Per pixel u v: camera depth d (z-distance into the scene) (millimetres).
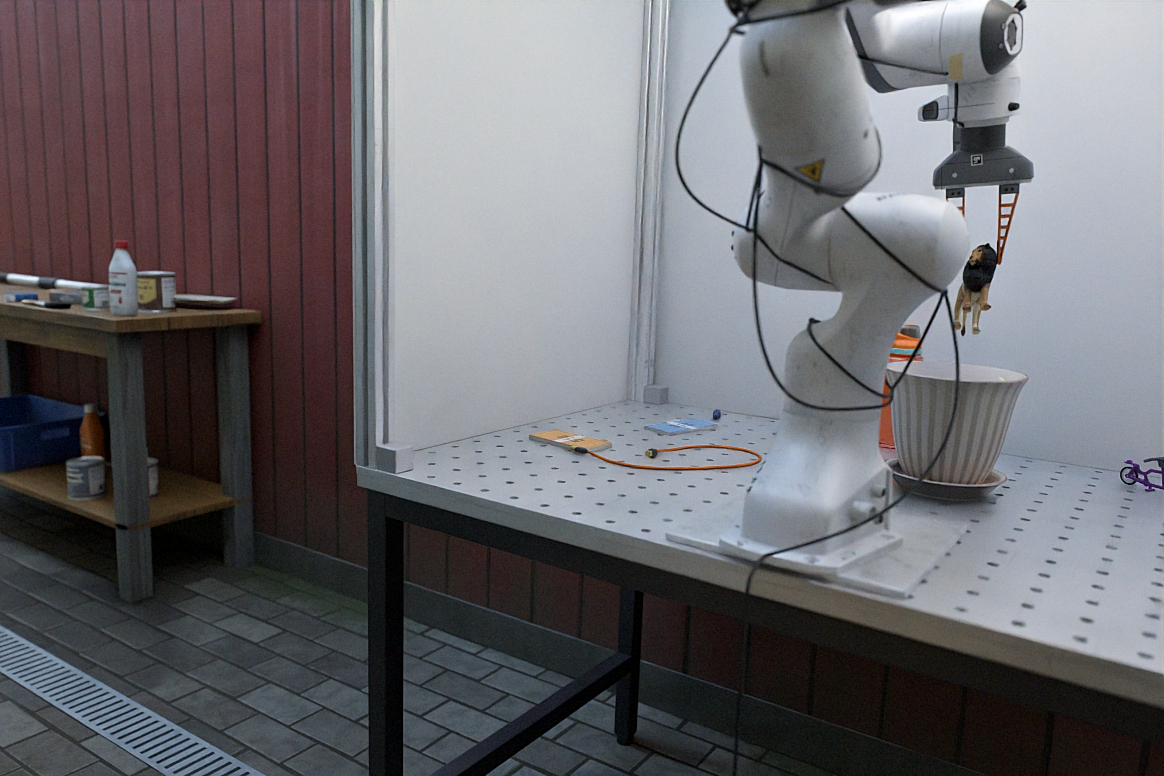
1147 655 769
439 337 1405
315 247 2659
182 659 2324
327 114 2563
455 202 1397
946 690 1772
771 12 778
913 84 1110
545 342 1635
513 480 1243
